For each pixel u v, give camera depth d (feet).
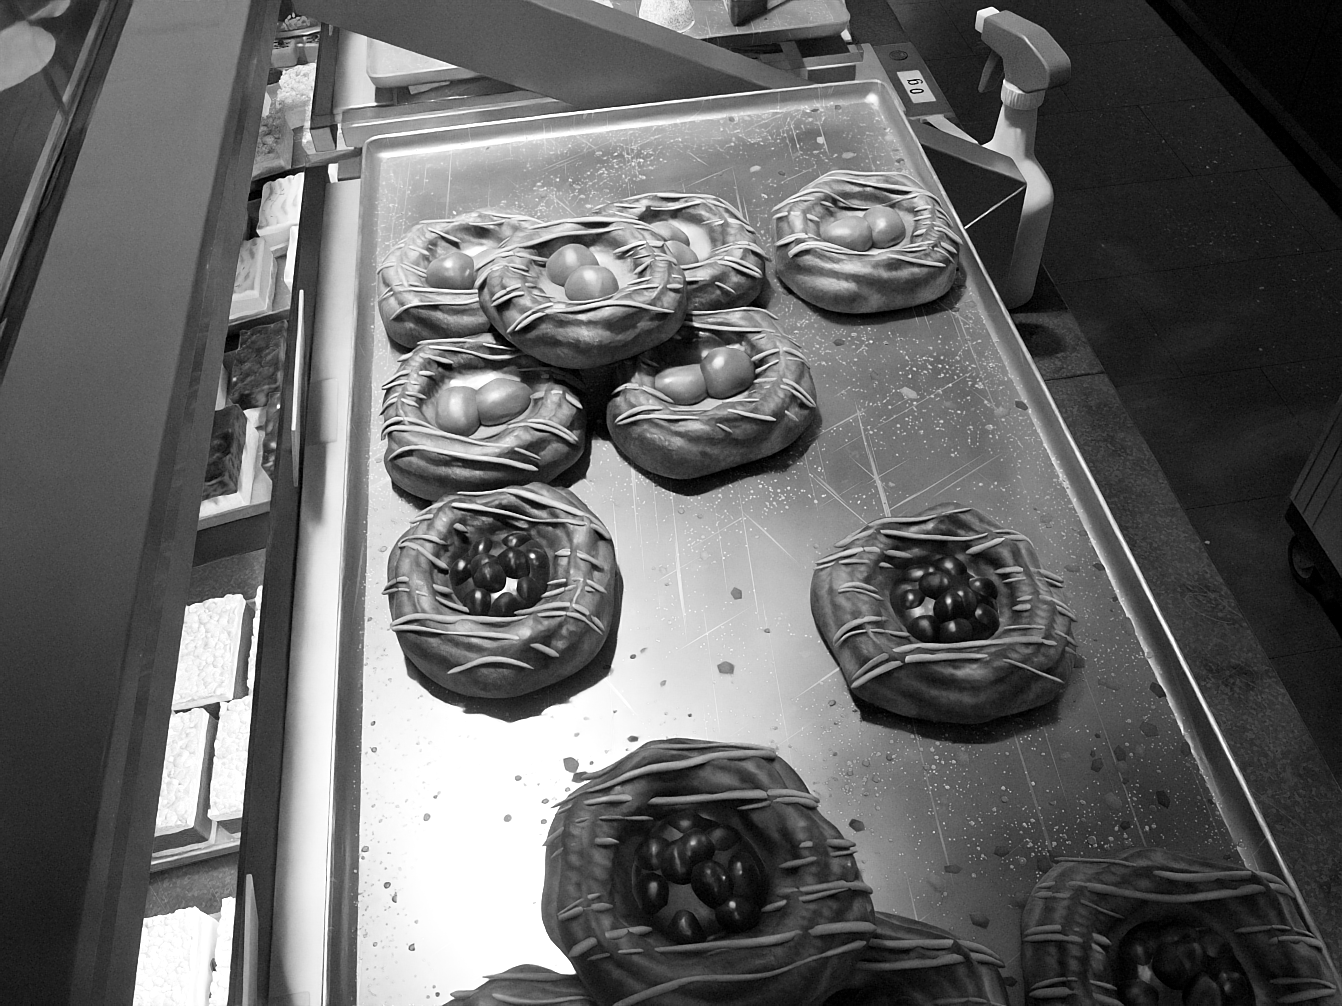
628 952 1.282
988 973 1.371
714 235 2.326
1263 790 2.622
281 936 1.567
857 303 2.236
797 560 1.897
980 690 1.633
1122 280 8.538
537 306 2.002
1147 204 9.132
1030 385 2.119
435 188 2.622
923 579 1.747
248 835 1.666
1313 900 2.451
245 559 3.522
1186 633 2.907
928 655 1.642
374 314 2.342
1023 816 1.594
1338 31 8.560
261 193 4.822
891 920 1.440
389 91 2.995
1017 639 1.661
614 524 1.961
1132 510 3.172
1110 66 10.514
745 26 3.053
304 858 1.640
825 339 2.241
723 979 1.255
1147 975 1.371
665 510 1.977
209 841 2.885
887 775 1.643
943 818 1.597
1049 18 11.129
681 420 1.972
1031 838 1.572
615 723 1.714
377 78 2.891
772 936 1.282
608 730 1.707
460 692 1.736
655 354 2.106
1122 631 1.783
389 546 1.949
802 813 1.377
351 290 2.466
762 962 1.276
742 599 1.851
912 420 2.092
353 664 1.788
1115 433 3.361
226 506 3.616
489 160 2.686
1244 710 2.758
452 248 2.353
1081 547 1.892
